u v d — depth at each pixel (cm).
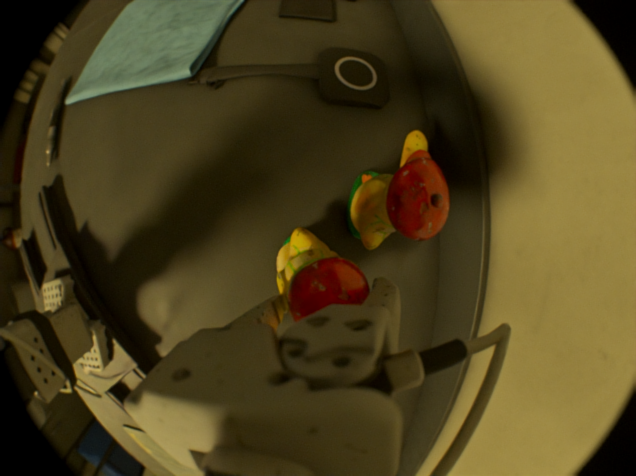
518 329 11.7
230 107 14.2
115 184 12.2
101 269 12.5
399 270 19.6
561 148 6.9
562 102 5.4
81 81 7.5
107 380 10.8
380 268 19.0
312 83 15.5
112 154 11.7
